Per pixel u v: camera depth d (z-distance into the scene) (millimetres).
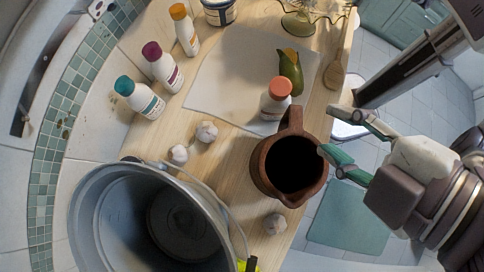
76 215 176
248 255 216
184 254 373
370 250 1143
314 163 317
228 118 452
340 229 1171
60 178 227
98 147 336
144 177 269
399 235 104
